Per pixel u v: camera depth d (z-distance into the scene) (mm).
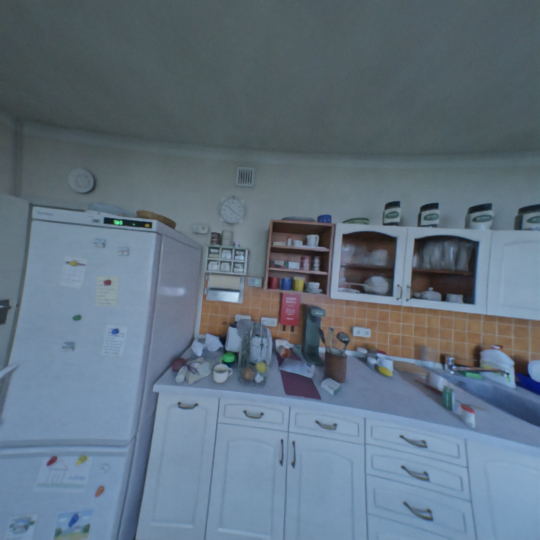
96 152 1500
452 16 763
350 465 830
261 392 841
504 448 813
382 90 981
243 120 1193
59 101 1271
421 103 1045
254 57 877
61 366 772
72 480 758
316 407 816
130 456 788
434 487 816
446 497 814
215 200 1464
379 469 826
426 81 948
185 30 824
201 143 1436
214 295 1359
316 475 829
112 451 758
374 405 850
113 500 752
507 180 1405
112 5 802
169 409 858
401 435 822
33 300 783
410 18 759
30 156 1512
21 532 752
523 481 810
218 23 791
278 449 836
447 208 1410
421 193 1418
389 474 821
